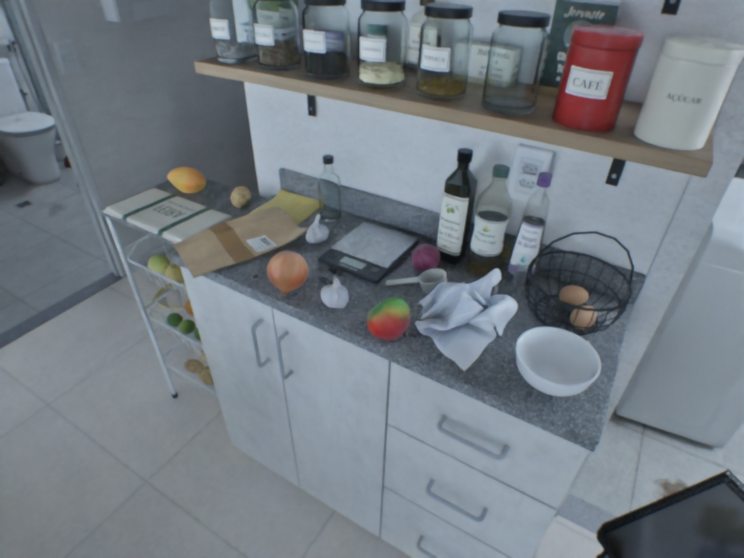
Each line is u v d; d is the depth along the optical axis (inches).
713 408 63.42
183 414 71.47
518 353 30.84
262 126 51.98
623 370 43.47
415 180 45.23
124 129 88.19
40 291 94.58
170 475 63.33
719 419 64.11
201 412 71.87
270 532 57.65
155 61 88.93
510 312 35.46
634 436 70.15
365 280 40.99
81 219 118.46
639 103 31.88
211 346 50.38
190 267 41.51
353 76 35.54
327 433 46.82
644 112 25.44
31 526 57.06
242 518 58.95
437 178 43.85
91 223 116.94
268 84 36.02
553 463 32.00
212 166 109.94
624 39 23.69
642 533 30.14
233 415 57.17
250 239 45.46
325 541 56.98
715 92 22.97
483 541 42.10
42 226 115.29
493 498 37.81
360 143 46.33
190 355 81.45
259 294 39.31
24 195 128.58
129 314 89.65
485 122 28.76
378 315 33.47
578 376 31.69
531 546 38.57
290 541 56.85
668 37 23.74
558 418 29.66
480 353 33.89
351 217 49.97
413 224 47.02
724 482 33.11
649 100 24.96
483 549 42.84
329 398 43.06
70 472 63.12
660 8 28.94
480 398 31.75
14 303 91.33
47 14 70.84
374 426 41.52
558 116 27.48
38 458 64.61
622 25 30.44
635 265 38.30
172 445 67.08
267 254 43.90
